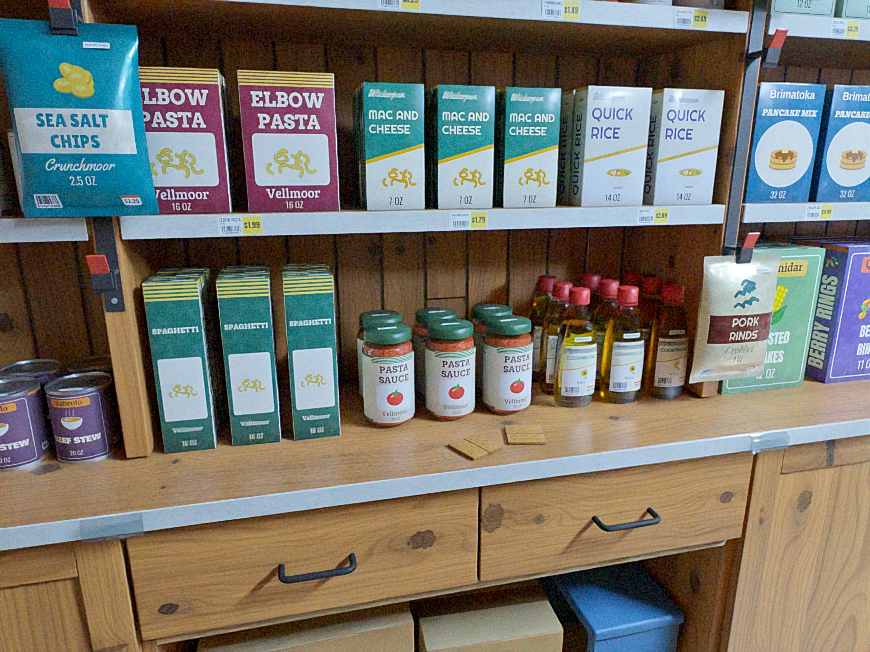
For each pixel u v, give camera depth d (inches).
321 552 33.68
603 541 38.51
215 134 31.95
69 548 30.13
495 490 35.47
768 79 50.81
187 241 42.83
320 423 37.60
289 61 41.46
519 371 40.12
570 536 37.74
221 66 40.52
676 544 40.12
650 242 48.84
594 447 36.52
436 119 34.94
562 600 55.23
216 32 37.90
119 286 32.17
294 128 32.90
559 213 37.25
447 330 38.41
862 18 39.75
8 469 33.66
